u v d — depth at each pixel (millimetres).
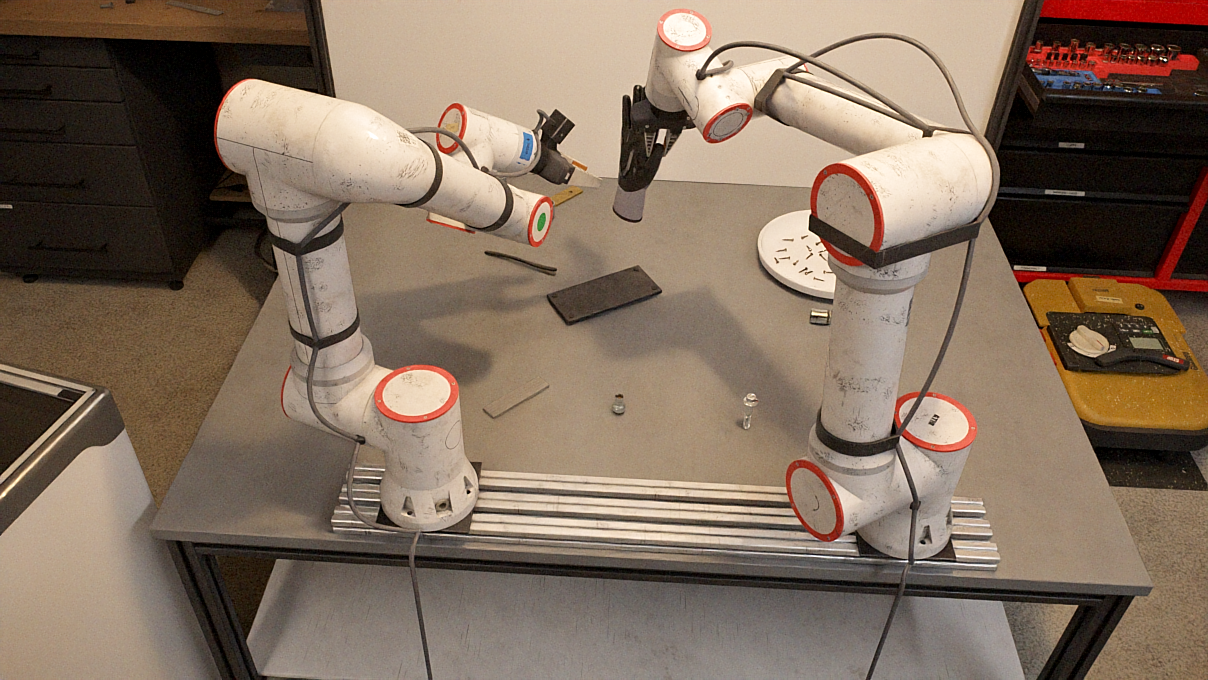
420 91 2204
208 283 3149
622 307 1941
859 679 1861
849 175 1059
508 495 1524
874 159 1068
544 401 1731
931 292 2002
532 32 2102
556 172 1605
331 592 1985
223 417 1683
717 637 1925
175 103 2947
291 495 1553
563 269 2034
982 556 1453
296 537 1491
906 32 2057
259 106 1138
